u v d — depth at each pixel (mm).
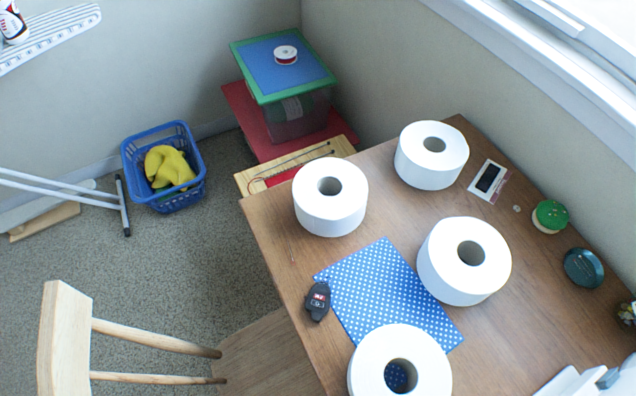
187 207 1532
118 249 1406
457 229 559
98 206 1533
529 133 678
